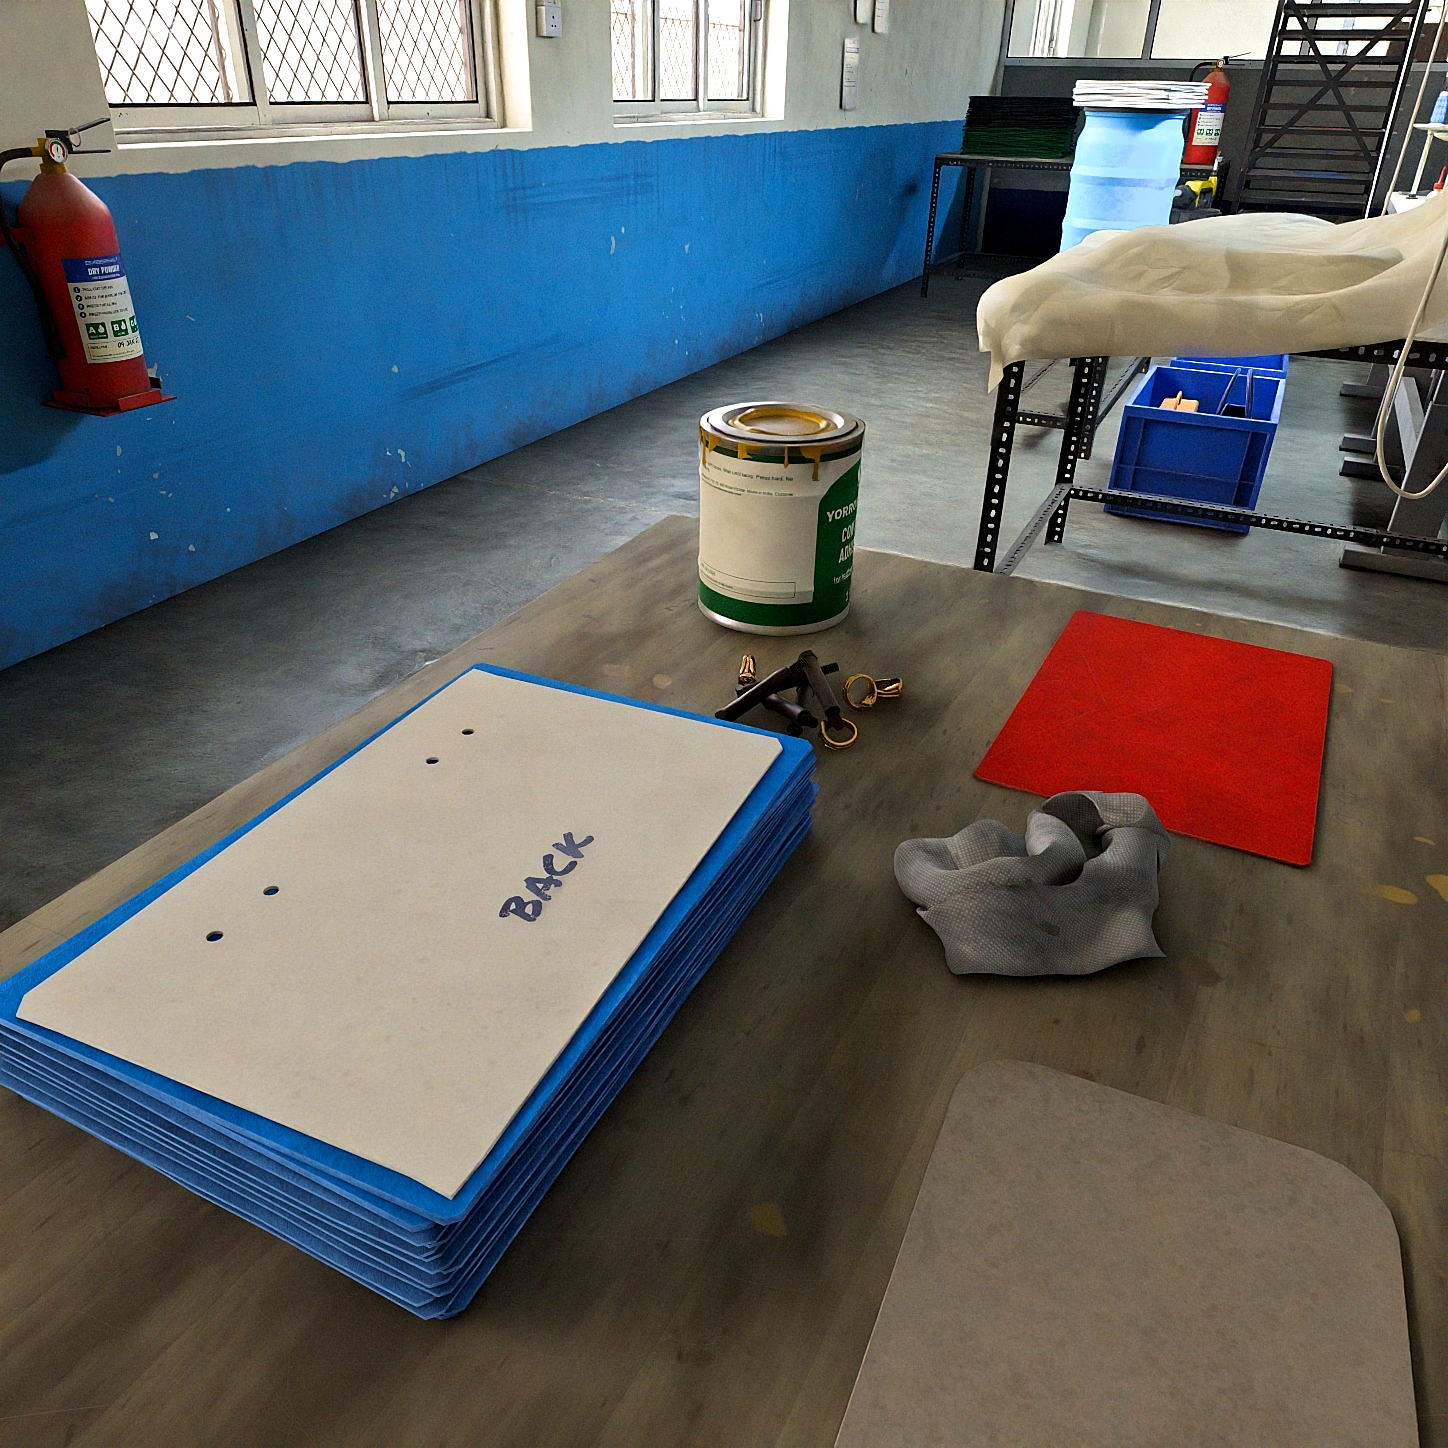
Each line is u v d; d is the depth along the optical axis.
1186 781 0.613
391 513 3.212
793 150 5.196
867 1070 0.432
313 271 2.822
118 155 2.295
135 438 2.482
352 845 0.471
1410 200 4.083
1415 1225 0.377
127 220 2.346
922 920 0.510
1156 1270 0.358
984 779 0.612
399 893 0.444
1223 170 6.064
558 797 0.505
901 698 0.694
